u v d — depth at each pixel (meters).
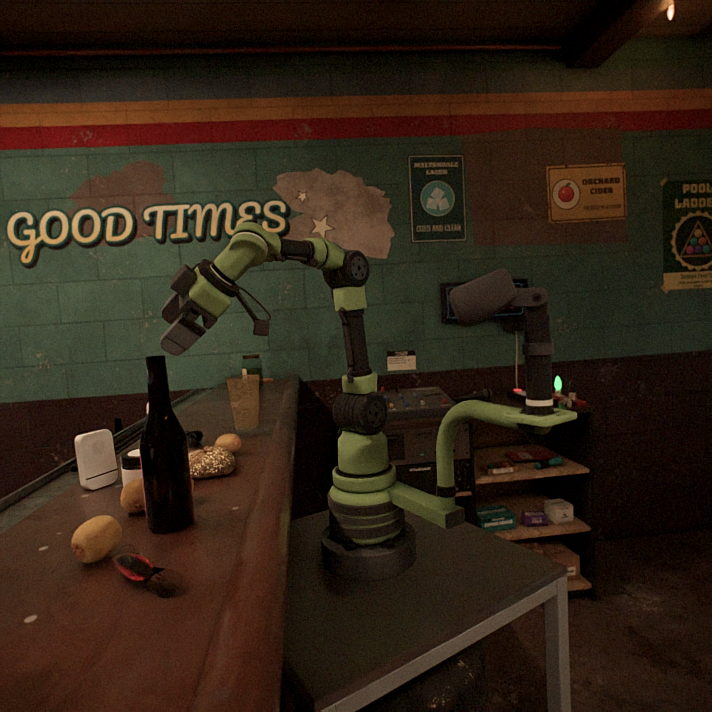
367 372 0.832
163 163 2.273
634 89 2.463
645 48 2.454
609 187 2.482
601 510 2.600
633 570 2.298
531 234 2.462
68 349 2.288
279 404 1.579
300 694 0.573
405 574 0.798
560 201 2.463
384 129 2.358
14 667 0.366
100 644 0.386
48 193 2.234
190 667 0.353
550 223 2.466
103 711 0.316
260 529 0.540
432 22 2.208
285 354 2.385
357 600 0.731
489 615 0.689
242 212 2.321
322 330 2.395
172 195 2.286
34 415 2.293
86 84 2.219
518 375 2.504
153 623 0.410
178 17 2.060
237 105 2.287
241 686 0.301
